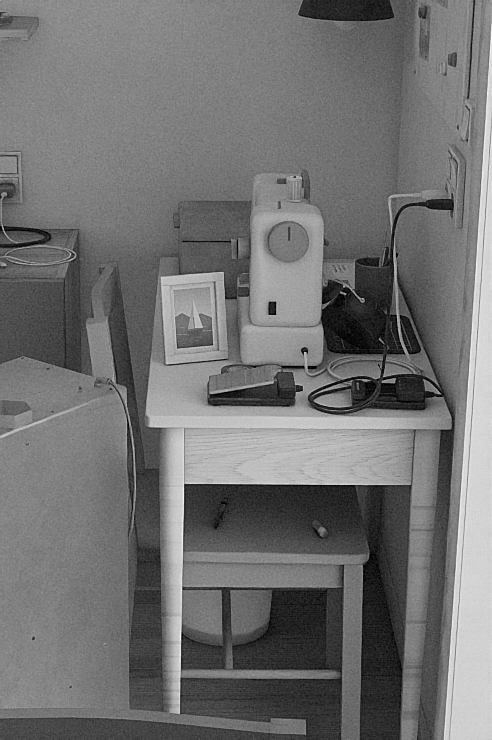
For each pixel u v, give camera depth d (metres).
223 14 3.486
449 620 2.733
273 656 3.438
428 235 3.106
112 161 3.587
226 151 3.586
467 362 2.577
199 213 3.456
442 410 2.754
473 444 2.612
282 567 2.894
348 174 3.610
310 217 2.843
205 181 3.607
